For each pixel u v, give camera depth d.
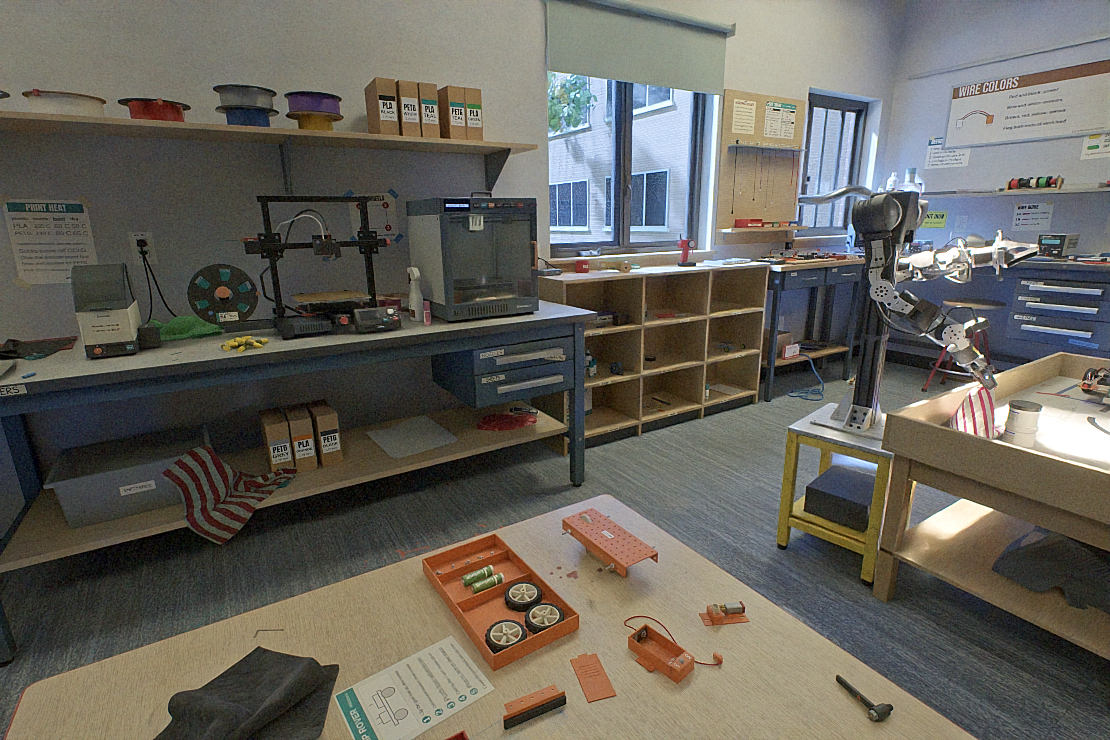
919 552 1.651
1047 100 3.419
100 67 1.832
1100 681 1.402
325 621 0.726
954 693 1.375
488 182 2.613
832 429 1.840
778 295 3.374
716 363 3.749
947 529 1.768
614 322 2.876
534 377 2.219
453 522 2.199
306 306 1.976
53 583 1.864
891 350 4.451
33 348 1.739
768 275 3.427
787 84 3.546
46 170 1.817
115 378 1.467
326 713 0.586
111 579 1.880
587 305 3.077
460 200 1.978
